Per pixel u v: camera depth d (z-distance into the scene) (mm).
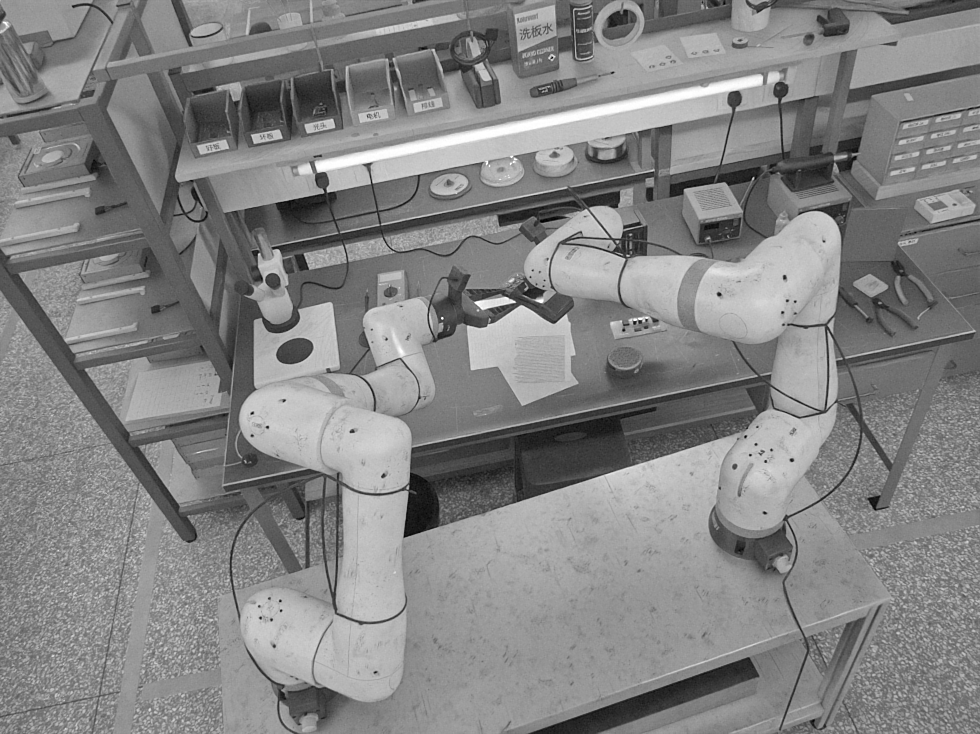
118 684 2333
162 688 2306
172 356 2500
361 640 1294
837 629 2181
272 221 2505
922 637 2137
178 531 2601
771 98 2214
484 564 1699
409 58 1927
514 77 1935
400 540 1281
